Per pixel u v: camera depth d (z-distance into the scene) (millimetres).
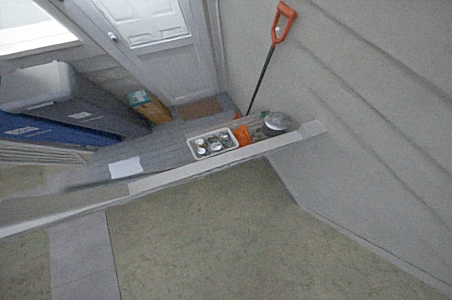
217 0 873
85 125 1110
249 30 748
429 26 251
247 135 847
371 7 302
